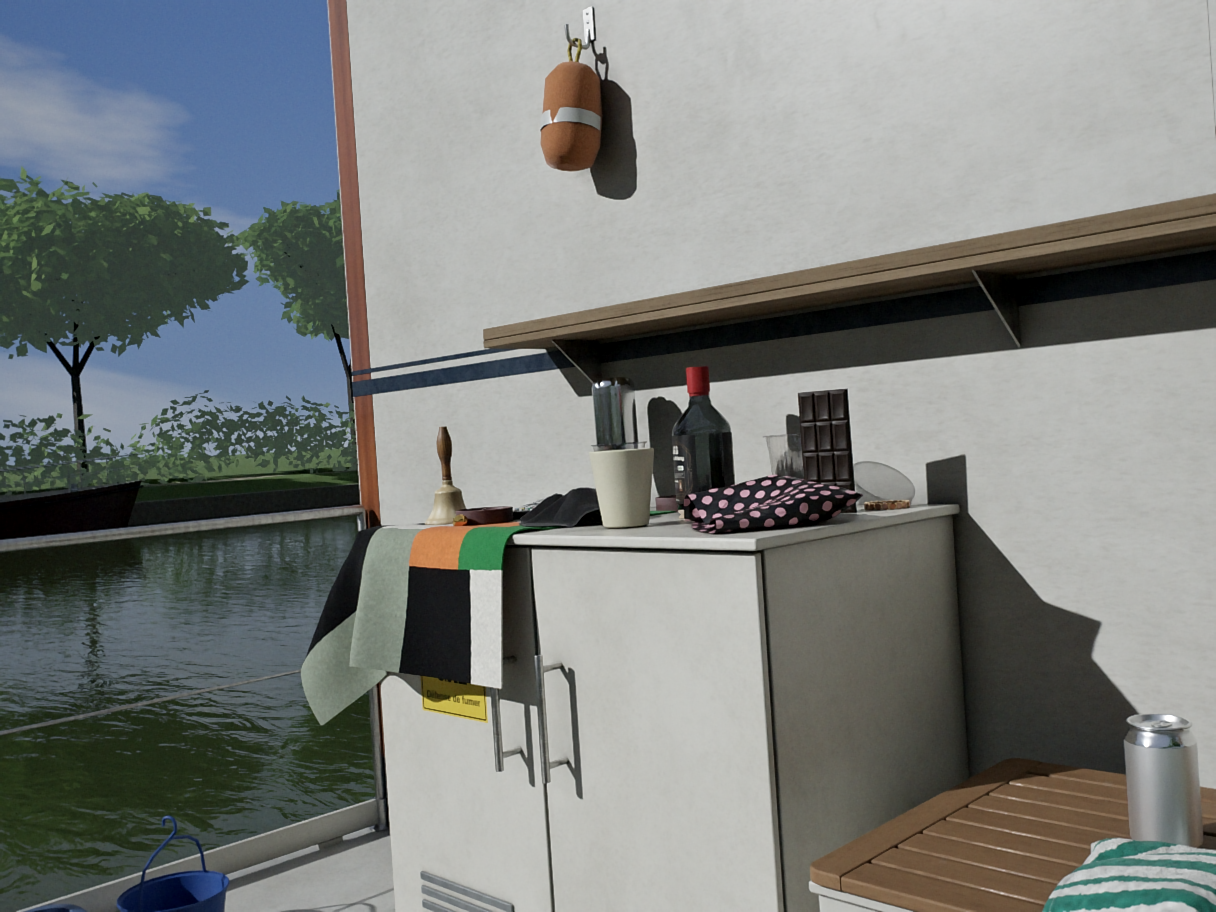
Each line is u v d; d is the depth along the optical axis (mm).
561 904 1547
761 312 1784
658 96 1964
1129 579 1446
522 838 1599
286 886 2312
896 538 1499
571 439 2160
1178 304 1389
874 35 1664
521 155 2221
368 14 2561
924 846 1181
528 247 2220
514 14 2215
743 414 1868
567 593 1509
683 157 1932
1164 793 1108
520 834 1602
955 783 1581
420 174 2453
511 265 2258
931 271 1453
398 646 1682
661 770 1404
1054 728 1524
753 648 1294
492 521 1770
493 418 2320
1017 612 1553
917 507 1577
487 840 1655
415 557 1689
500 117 2259
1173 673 1414
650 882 1427
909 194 1637
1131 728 1141
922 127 1618
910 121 1630
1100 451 1464
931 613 1555
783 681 1311
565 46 2120
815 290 1577
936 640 1561
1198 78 1361
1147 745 1115
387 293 2561
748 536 1300
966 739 1608
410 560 1696
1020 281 1527
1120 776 1365
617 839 1465
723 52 1861
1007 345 1545
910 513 1505
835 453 1557
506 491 2302
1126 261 1430
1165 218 1252
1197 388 1379
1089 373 1469
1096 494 1470
